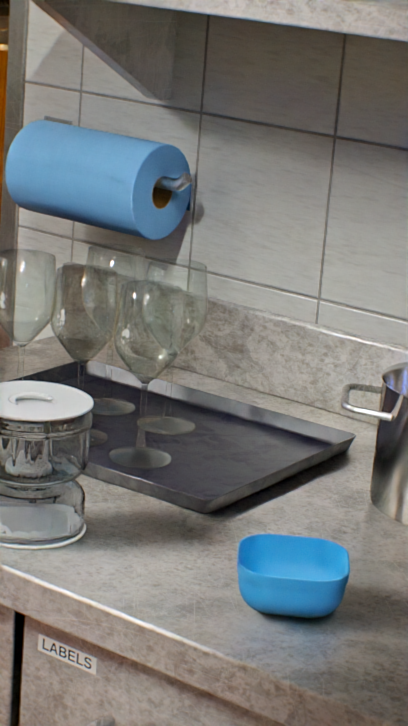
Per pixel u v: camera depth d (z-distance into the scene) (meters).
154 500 1.699
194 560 1.557
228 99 2.063
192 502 1.669
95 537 1.592
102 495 1.701
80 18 1.942
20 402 1.579
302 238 2.033
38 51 2.236
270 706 1.350
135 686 1.470
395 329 1.977
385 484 1.696
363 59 1.938
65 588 1.474
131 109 2.158
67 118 2.227
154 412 1.968
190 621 1.428
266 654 1.378
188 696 1.435
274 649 1.388
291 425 1.936
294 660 1.371
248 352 2.089
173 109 2.117
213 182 2.100
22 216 2.308
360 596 1.506
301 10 1.625
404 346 1.969
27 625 1.540
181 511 1.675
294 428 1.933
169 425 1.925
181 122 2.113
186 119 2.108
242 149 2.064
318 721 1.323
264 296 2.083
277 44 2.005
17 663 1.569
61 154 2.078
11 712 1.579
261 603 1.433
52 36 2.217
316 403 2.040
